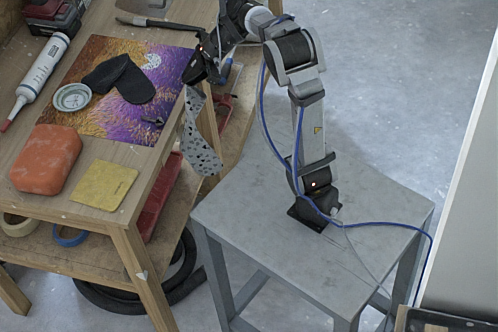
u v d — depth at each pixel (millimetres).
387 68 2697
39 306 2141
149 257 1588
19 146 1536
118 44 1730
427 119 2515
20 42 1764
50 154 1436
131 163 1482
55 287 2179
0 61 1723
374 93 2616
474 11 2874
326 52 2779
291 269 1323
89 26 1785
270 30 1143
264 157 1503
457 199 910
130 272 1582
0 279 1939
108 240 1784
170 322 1848
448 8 2898
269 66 1140
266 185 1454
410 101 2577
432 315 1143
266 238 1371
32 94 1595
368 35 2826
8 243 1800
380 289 2096
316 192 1318
